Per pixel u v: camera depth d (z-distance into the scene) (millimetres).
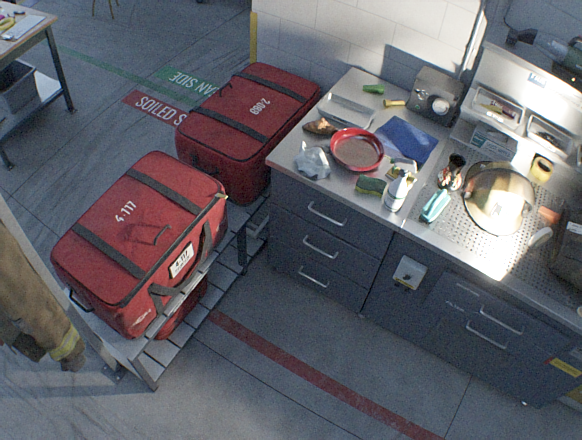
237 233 2125
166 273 1694
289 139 1842
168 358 2111
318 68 2329
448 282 1697
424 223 1643
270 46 2389
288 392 2146
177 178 1864
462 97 1970
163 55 3654
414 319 2051
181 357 2210
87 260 1613
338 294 2230
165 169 1889
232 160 1949
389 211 1663
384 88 2042
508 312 1610
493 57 1687
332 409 2106
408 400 2143
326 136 1865
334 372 2217
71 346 1211
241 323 2341
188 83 3429
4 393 1971
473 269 1555
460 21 1700
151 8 4171
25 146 2984
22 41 2381
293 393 2144
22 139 3026
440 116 1931
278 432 2026
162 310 1810
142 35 3851
